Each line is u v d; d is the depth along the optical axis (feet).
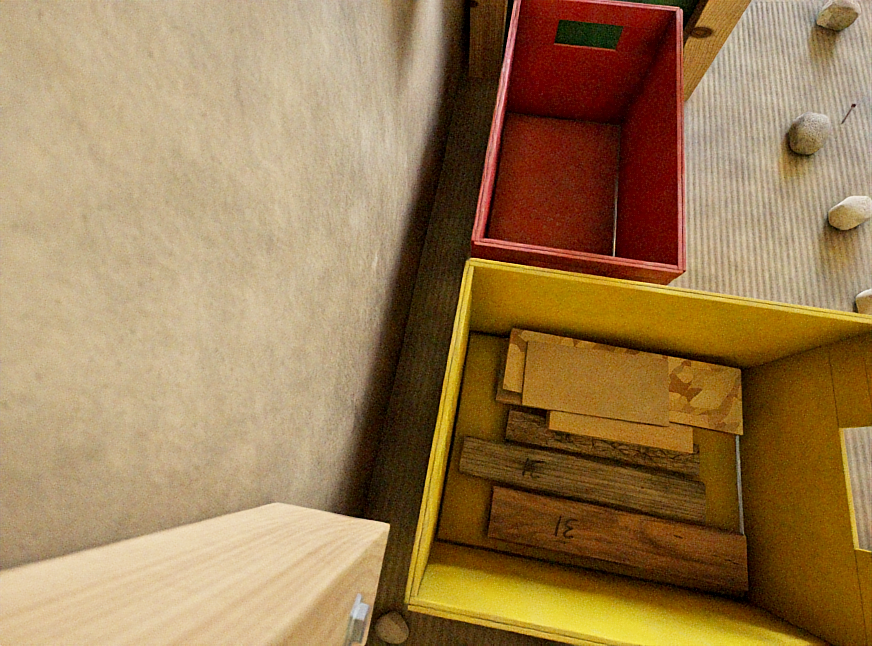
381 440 1.805
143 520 0.480
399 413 1.843
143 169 0.411
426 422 1.828
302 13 0.646
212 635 0.291
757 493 1.597
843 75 2.467
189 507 0.559
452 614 0.973
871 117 2.357
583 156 2.259
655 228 1.577
